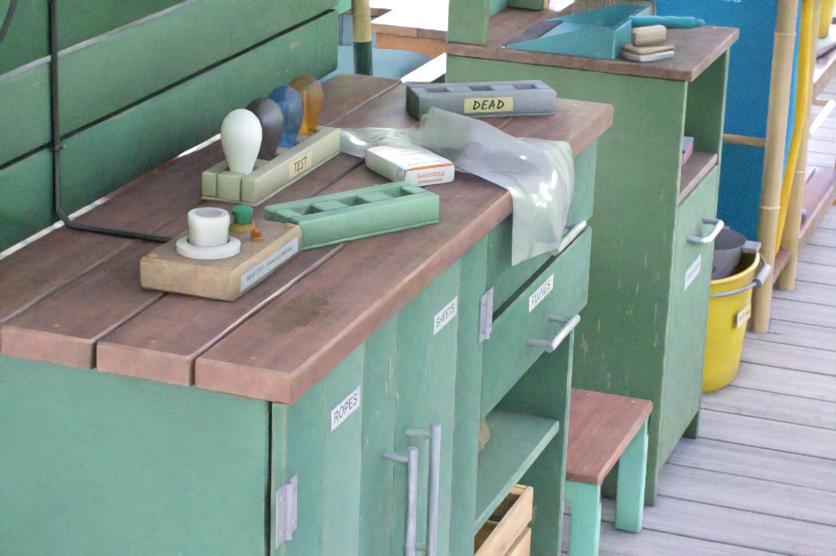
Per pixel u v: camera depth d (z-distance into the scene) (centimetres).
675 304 370.1
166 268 219.6
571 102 302.9
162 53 260.3
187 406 206.9
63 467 214.3
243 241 226.6
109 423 210.7
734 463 397.0
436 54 451.2
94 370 209.5
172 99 264.7
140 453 210.5
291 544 209.6
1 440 216.0
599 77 357.2
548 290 288.0
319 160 267.1
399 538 241.9
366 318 217.0
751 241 440.2
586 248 304.8
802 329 467.6
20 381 213.0
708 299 398.4
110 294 219.7
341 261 232.2
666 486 386.3
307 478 211.3
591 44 356.8
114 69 249.0
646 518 373.1
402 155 264.3
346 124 287.5
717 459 398.5
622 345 370.3
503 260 265.8
